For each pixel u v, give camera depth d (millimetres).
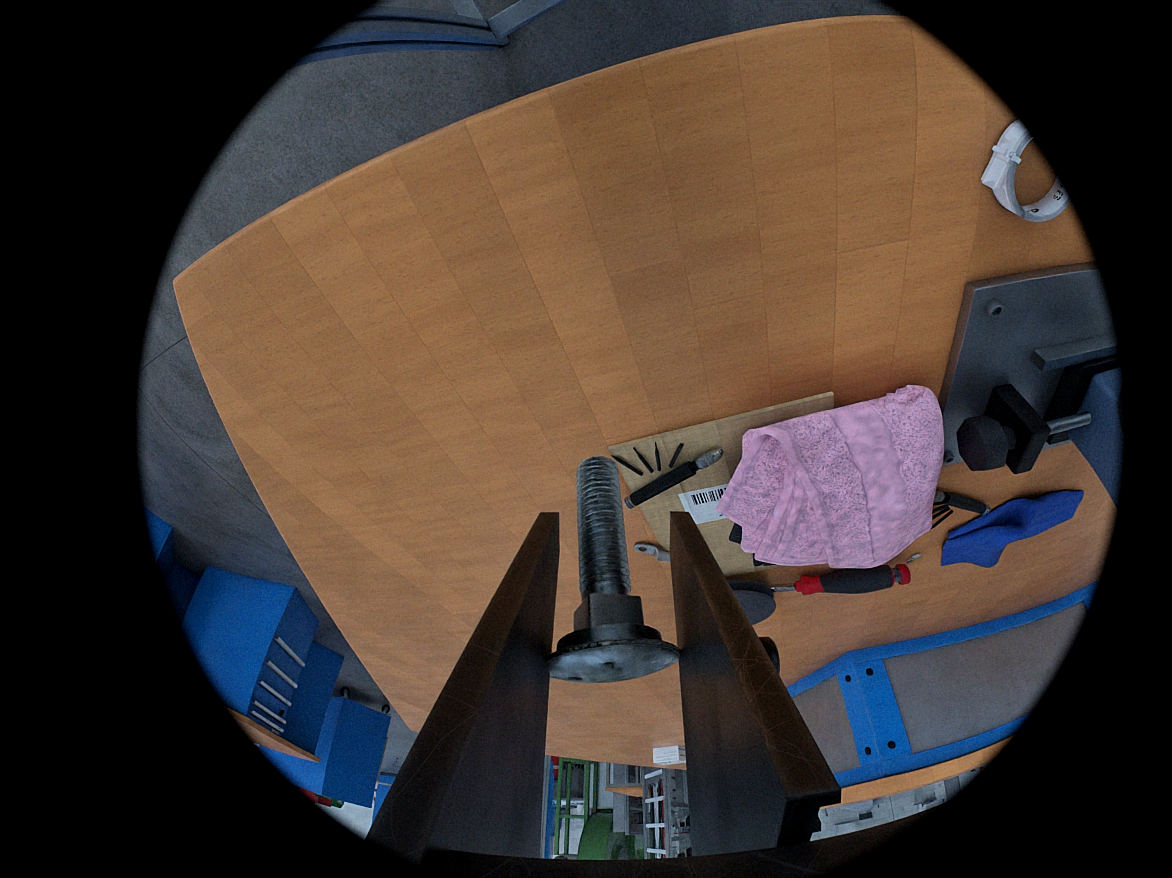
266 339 258
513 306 249
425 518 395
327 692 3074
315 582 494
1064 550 490
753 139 191
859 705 631
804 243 225
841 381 291
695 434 319
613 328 260
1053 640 579
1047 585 567
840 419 267
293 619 2423
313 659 3047
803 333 264
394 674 754
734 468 346
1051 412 292
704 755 58
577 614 91
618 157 196
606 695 826
